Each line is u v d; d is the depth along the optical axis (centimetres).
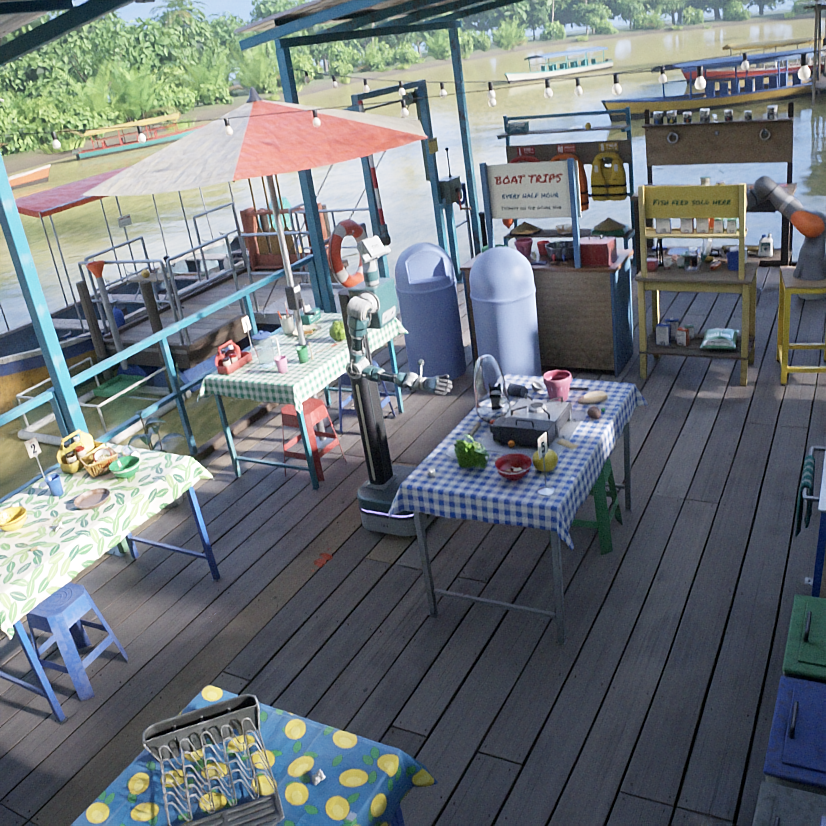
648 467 476.4
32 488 396.5
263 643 379.7
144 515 377.3
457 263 874.2
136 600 424.6
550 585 390.2
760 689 309.0
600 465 362.3
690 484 454.0
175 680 363.4
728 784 271.9
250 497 511.4
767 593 359.7
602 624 359.4
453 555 424.8
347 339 416.9
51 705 341.3
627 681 325.2
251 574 433.7
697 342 581.9
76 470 406.5
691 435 504.0
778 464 457.6
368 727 322.8
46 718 349.7
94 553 351.8
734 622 346.2
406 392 628.3
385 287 401.8
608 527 403.2
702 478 456.7
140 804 209.8
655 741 294.8
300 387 478.0
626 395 399.1
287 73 599.7
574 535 425.2
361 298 392.7
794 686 234.0
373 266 395.4
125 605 421.7
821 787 202.8
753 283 561.9
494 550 423.4
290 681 353.9
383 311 402.2
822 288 510.3
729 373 578.2
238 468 536.4
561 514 319.5
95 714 348.4
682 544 403.8
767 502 425.1
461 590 397.0
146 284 771.9
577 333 597.3
